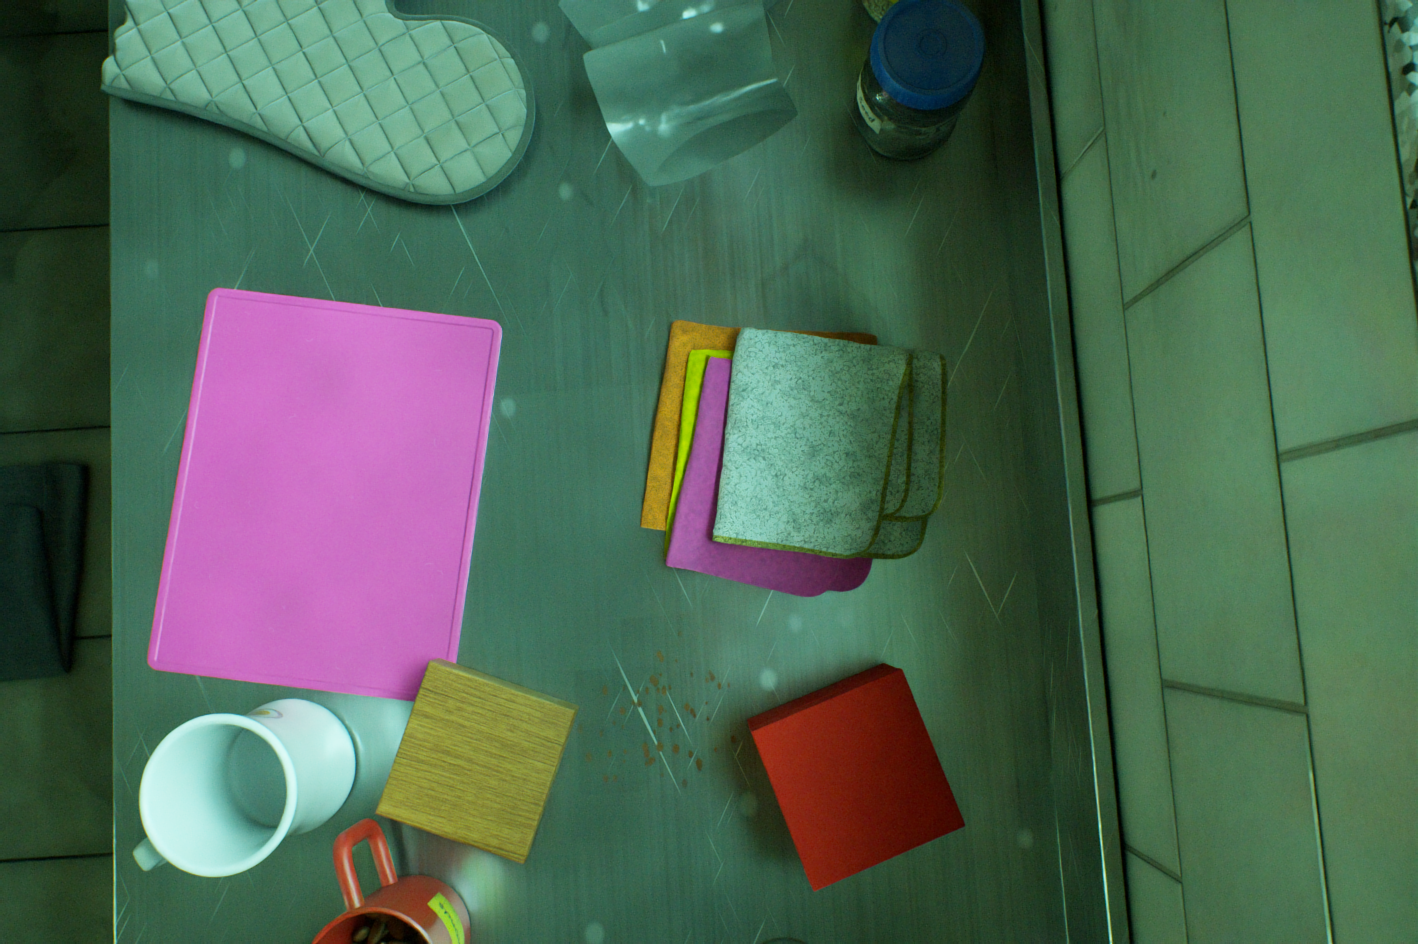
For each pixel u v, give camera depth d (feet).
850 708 2.303
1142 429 2.004
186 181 2.666
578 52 2.699
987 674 2.545
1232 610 1.697
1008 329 2.628
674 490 2.540
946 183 2.665
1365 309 1.313
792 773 2.283
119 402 2.611
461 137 2.583
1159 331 1.904
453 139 2.583
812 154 2.672
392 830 2.509
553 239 2.651
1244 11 1.550
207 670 2.538
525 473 2.593
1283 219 1.482
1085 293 2.252
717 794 2.517
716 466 2.529
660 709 2.532
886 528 2.555
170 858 2.120
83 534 5.467
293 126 2.591
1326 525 1.425
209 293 2.638
